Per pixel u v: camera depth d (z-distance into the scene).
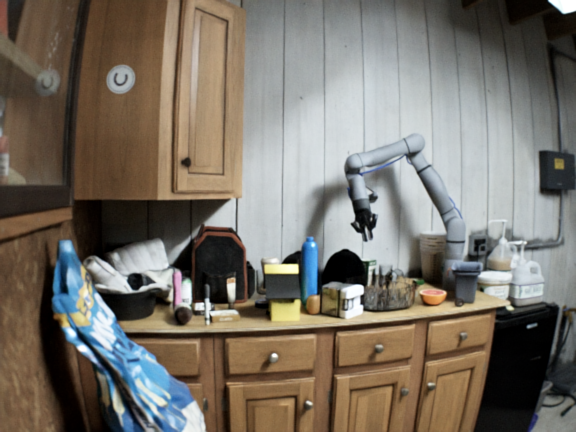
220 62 1.589
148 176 1.386
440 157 2.266
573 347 2.604
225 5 1.601
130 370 1.027
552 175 2.347
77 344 0.970
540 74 2.423
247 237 2.074
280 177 2.095
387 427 1.587
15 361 0.785
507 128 2.360
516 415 1.770
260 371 1.461
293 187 2.109
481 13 2.312
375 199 1.896
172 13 1.396
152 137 1.384
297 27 2.086
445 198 1.963
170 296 1.733
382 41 2.178
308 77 2.106
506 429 1.763
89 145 1.343
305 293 1.659
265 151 2.077
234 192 1.715
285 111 2.089
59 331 1.181
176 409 1.084
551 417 1.969
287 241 2.113
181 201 2.007
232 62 1.645
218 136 1.599
